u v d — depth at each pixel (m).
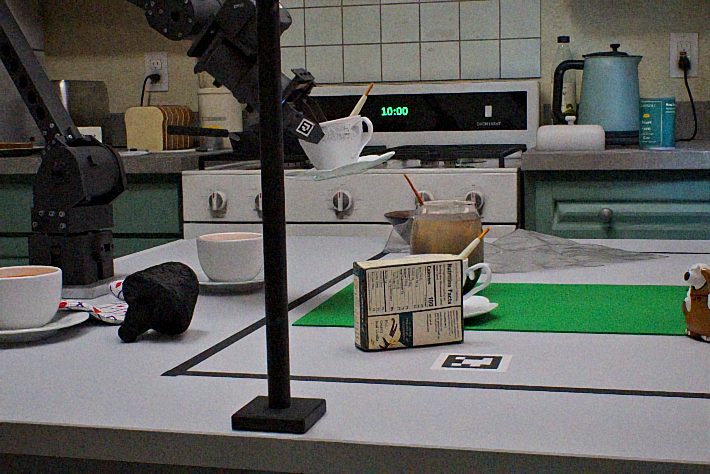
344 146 1.323
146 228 2.609
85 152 1.479
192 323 1.286
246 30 1.300
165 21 1.360
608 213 2.315
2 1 1.564
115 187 1.523
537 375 1.006
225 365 1.072
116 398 0.958
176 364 1.081
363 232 2.420
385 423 0.865
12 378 1.039
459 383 0.982
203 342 1.180
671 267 1.631
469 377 1.004
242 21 1.298
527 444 0.804
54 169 1.476
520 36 2.931
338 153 1.324
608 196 2.342
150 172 2.552
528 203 2.404
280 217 0.853
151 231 2.607
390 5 3.004
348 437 0.831
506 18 2.934
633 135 2.637
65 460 0.899
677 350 1.094
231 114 2.982
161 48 3.187
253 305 1.394
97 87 3.036
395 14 3.004
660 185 2.314
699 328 1.125
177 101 3.194
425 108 2.923
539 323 1.229
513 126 2.873
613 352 1.091
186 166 2.559
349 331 1.221
